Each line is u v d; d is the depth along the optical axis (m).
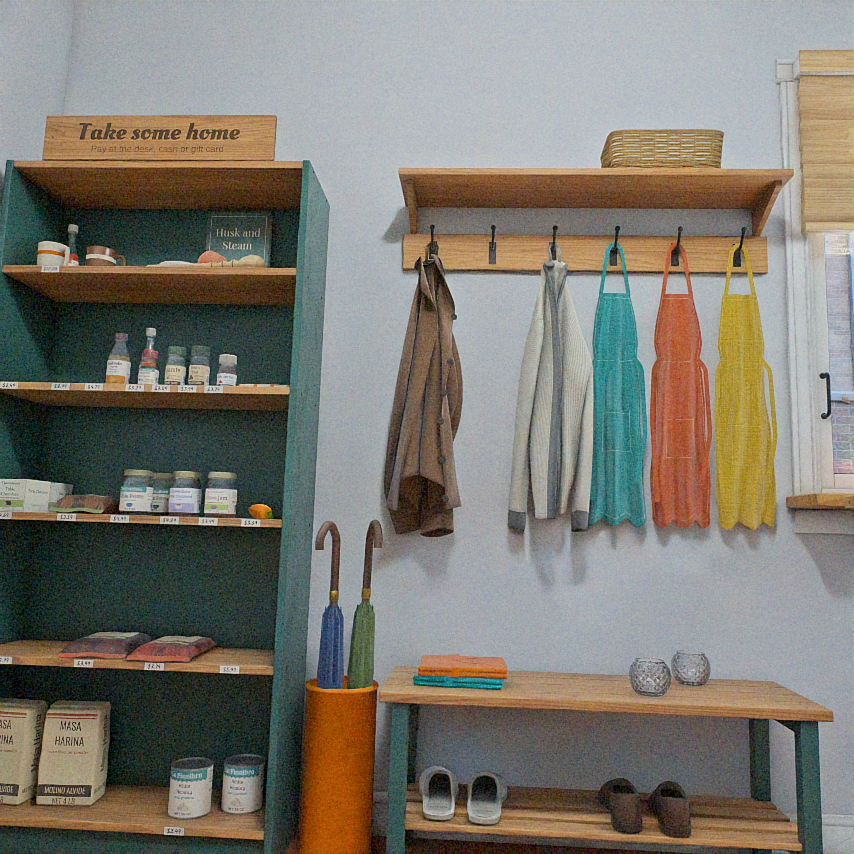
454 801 1.856
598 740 2.089
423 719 2.123
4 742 1.964
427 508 2.130
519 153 2.336
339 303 2.302
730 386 2.165
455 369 2.167
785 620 2.105
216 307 2.297
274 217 2.326
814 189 2.214
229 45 2.441
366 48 2.413
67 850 1.858
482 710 2.117
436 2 2.421
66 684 2.167
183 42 2.452
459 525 2.191
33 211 2.198
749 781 2.054
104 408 2.273
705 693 1.868
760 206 2.193
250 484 2.217
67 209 2.368
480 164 2.338
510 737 2.103
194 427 2.250
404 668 2.083
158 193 2.240
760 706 1.739
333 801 1.885
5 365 2.085
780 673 2.087
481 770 2.096
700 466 2.142
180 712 2.139
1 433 2.074
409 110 2.376
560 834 1.735
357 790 1.908
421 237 2.295
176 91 2.429
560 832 1.736
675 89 2.336
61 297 2.278
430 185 2.178
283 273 2.015
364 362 2.273
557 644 2.130
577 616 2.138
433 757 2.107
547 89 2.360
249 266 2.051
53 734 1.971
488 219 2.312
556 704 1.751
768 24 2.348
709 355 2.218
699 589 2.129
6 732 1.968
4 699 2.041
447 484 2.042
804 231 2.212
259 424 2.240
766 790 1.988
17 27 2.193
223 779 1.963
